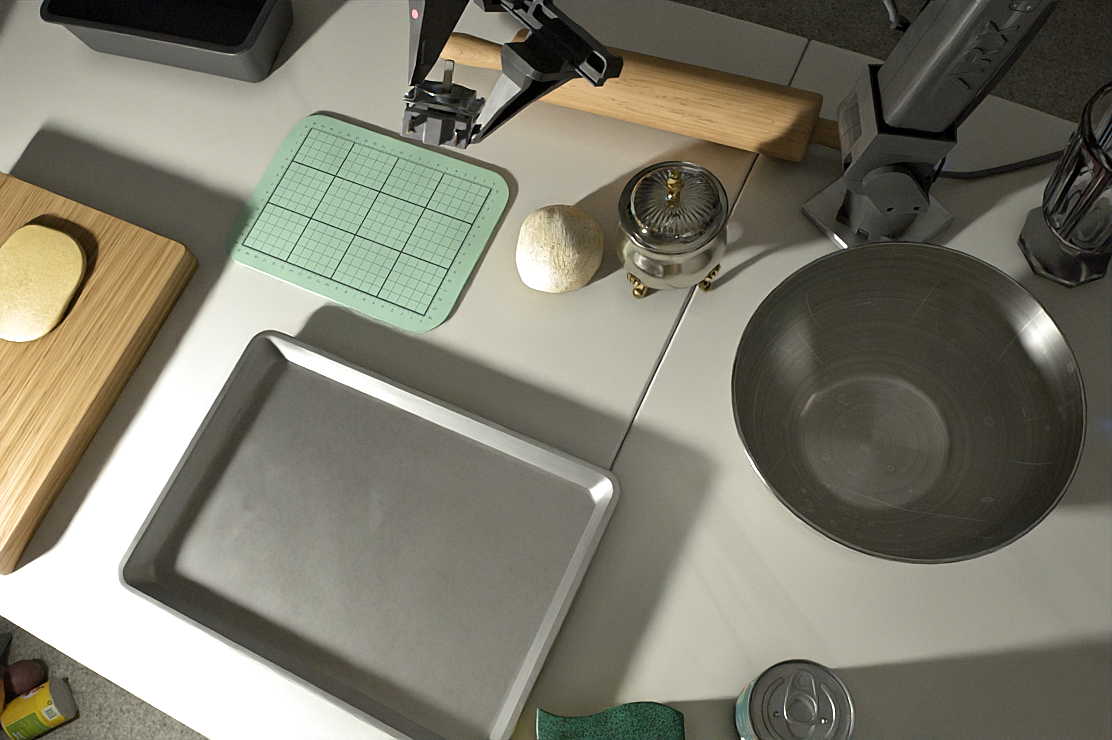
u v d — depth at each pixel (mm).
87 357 884
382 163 934
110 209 974
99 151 1002
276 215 934
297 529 825
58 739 1678
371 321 881
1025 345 700
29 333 896
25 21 1088
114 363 877
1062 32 1809
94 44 1024
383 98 963
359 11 1006
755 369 748
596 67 529
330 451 844
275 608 805
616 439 804
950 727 690
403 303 879
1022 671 693
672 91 843
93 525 860
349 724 764
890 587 730
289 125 971
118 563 843
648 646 745
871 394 780
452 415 820
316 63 992
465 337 860
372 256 901
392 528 811
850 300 756
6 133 1034
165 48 974
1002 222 811
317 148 953
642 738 699
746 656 731
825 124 824
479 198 902
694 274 785
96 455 883
